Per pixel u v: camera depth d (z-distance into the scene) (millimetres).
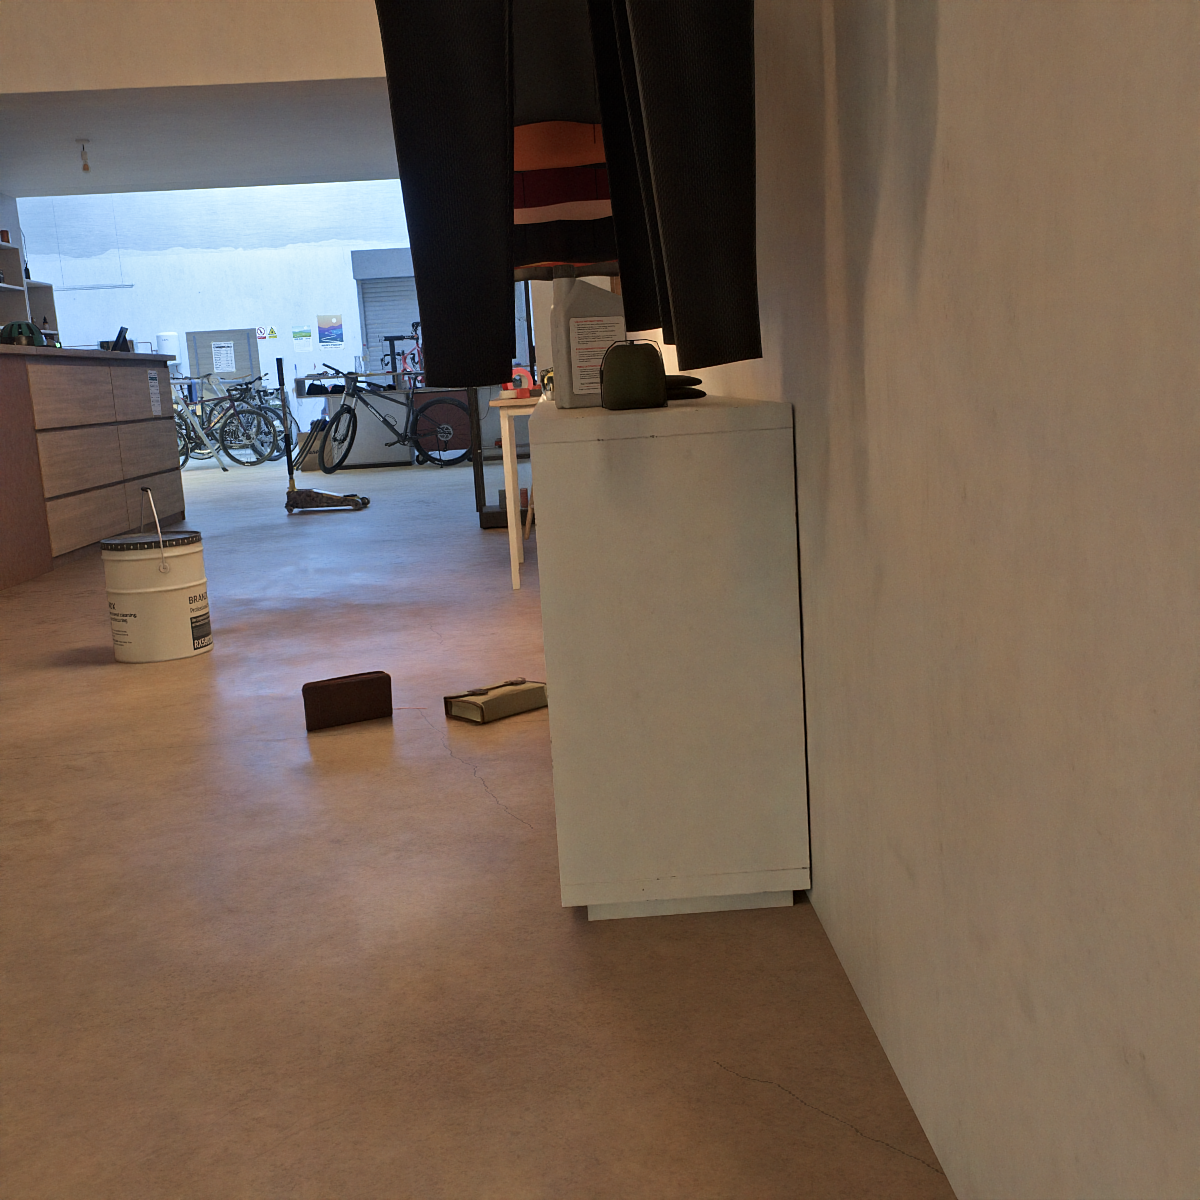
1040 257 978
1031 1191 1148
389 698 3529
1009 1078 1185
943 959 1375
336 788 2934
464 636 4593
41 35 6924
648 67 1353
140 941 2176
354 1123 1599
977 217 1112
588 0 1678
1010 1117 1190
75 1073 1764
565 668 2051
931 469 1294
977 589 1175
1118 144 837
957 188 1160
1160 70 777
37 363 7183
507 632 4617
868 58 1437
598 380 2510
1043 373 986
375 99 8226
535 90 2026
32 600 6092
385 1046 1778
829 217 1678
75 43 6936
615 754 2076
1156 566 820
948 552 1256
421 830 2623
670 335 1577
